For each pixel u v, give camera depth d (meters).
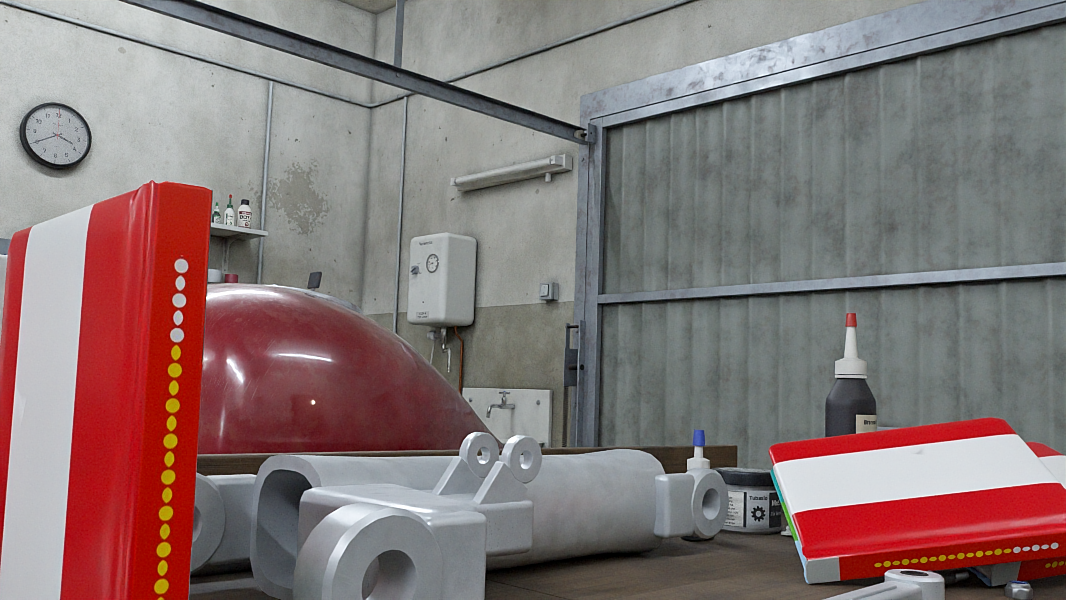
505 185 3.935
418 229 4.336
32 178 3.590
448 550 0.456
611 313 3.464
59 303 0.398
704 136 3.236
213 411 1.026
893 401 2.680
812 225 2.899
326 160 4.507
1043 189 2.439
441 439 1.215
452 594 0.456
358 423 1.098
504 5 4.044
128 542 0.336
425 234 4.295
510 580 0.674
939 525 0.696
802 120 2.971
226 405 1.029
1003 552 0.678
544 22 3.854
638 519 0.771
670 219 3.294
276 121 4.328
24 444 0.413
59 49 3.678
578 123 3.664
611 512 0.750
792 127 2.994
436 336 4.042
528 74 3.895
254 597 0.592
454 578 0.458
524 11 3.948
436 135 4.303
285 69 4.373
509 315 3.847
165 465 0.345
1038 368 2.418
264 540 0.620
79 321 0.381
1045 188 2.433
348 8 4.633
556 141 3.742
